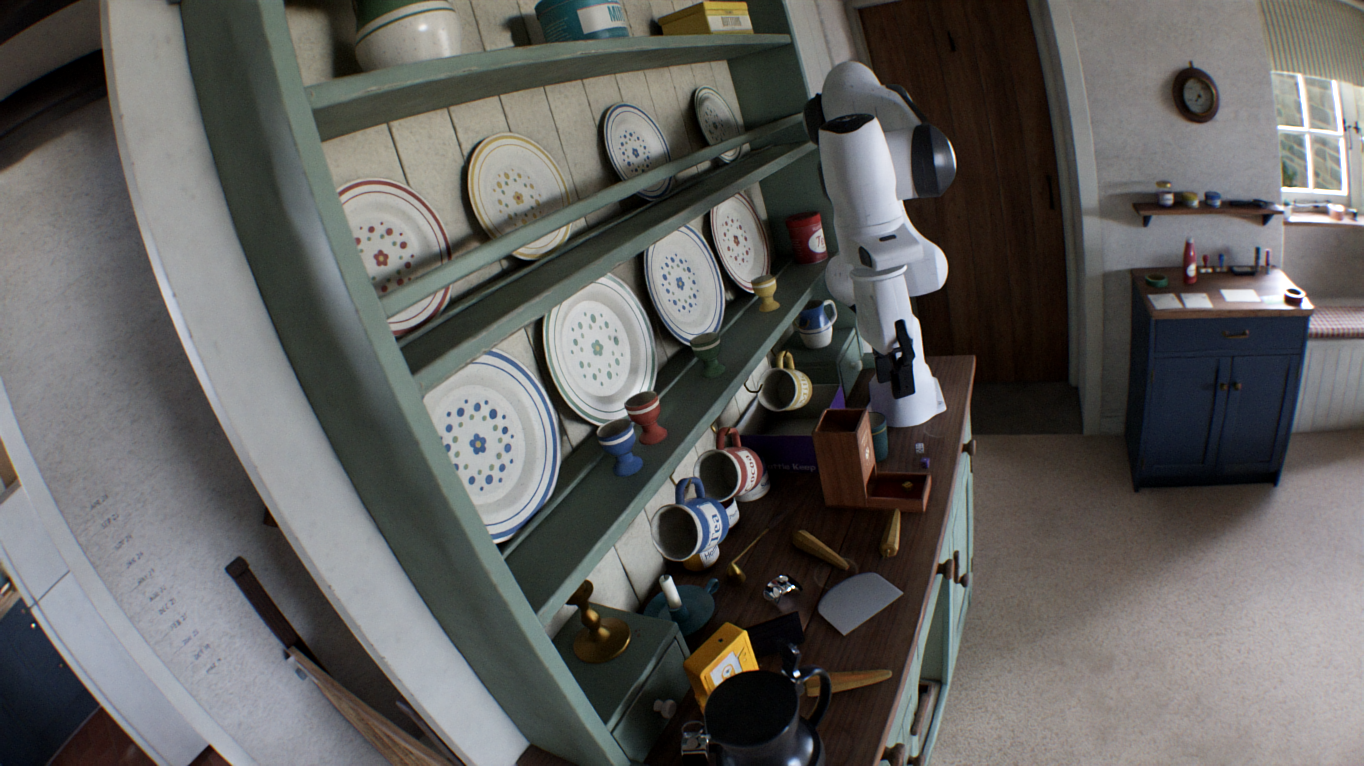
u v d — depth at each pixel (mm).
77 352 871
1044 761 1192
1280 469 1512
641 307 1002
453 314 644
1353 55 994
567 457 886
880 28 2371
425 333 612
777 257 1559
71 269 847
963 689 1510
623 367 967
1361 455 1332
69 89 629
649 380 990
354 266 428
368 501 603
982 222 2583
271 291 499
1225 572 1395
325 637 1394
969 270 2721
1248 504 1564
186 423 1123
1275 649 1037
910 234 686
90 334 902
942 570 1037
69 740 1643
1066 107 1888
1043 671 1448
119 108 359
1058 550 1835
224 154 442
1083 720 1244
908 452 1208
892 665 768
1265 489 1568
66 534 799
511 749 766
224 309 484
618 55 752
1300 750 682
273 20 344
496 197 762
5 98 470
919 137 719
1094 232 1938
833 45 2132
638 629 816
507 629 582
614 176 992
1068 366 2672
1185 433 1712
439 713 671
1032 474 2231
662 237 803
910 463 1173
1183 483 1806
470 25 720
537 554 688
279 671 1255
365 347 449
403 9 489
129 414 991
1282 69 1362
